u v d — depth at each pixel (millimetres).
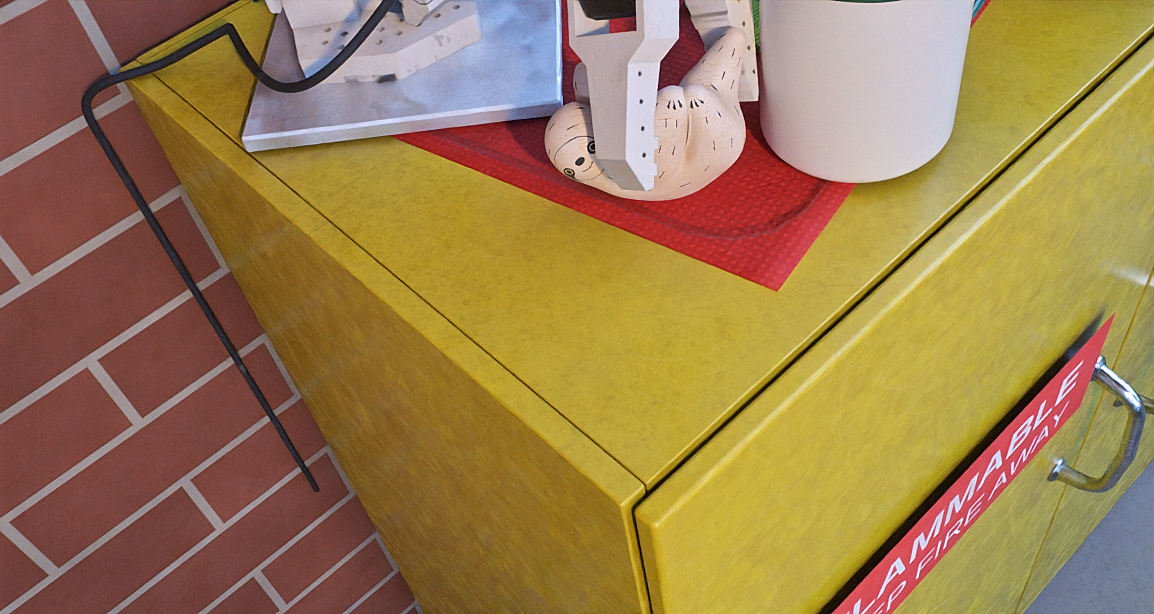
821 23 386
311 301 556
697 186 437
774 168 458
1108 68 474
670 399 388
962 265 433
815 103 415
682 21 536
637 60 388
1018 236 464
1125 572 1204
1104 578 1203
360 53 513
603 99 400
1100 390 780
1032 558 971
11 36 563
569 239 448
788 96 423
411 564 919
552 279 434
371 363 535
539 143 490
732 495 389
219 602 914
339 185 491
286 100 522
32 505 727
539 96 497
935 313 440
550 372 403
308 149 512
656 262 433
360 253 460
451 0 560
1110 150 492
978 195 436
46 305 658
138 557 821
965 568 772
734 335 403
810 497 451
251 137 507
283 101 522
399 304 437
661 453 373
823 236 429
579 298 426
